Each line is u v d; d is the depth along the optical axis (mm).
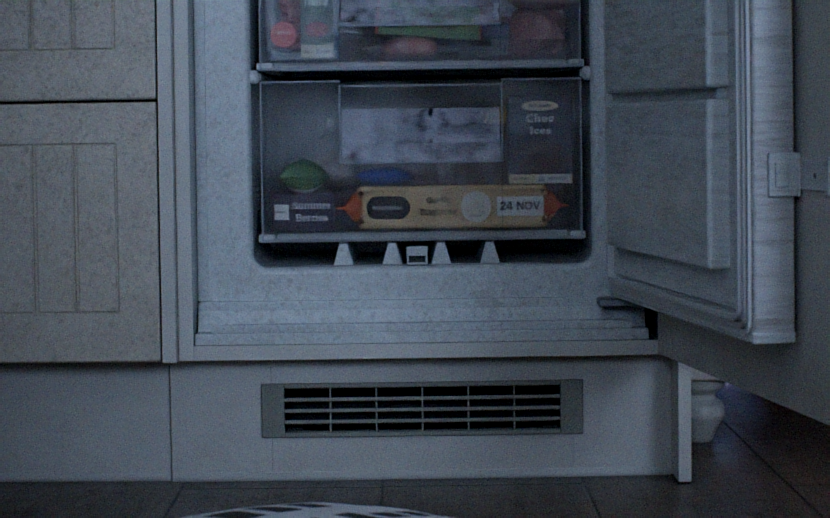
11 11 2279
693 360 2168
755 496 2221
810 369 1793
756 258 1805
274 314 2355
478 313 2356
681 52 1936
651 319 2395
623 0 2154
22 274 2290
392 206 2400
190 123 2314
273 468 2365
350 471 2365
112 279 2291
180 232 2310
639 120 2098
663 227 2013
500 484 2324
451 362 2363
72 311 2292
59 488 2323
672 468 2363
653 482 2321
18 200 2287
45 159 2286
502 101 2383
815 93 1767
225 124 2363
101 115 2285
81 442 2368
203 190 2363
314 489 2306
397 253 2400
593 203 2375
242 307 2357
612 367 2365
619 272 2281
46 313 2294
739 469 2396
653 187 2048
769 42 1801
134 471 2370
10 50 2283
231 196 2366
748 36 1803
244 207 2367
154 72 2285
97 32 2281
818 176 1758
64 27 2281
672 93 2016
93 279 2291
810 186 1779
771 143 1804
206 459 2364
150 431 2368
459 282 2372
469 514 2147
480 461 2368
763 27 1799
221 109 2363
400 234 2424
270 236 2390
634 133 2119
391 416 2390
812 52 1773
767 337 1808
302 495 2269
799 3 1804
